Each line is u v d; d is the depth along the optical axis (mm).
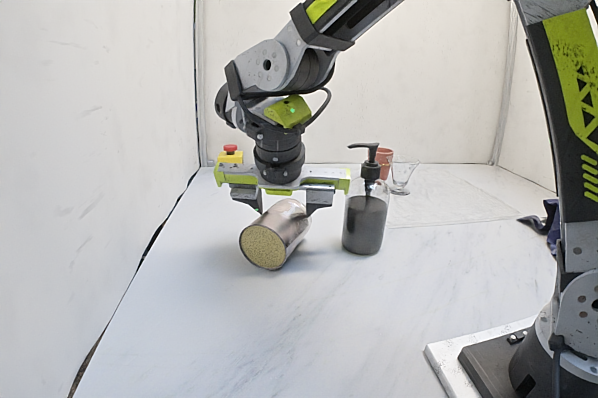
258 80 298
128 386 222
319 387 241
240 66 311
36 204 200
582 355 149
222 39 791
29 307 179
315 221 573
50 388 176
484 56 880
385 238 512
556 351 153
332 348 288
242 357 273
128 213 393
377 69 863
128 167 401
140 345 272
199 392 229
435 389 229
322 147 941
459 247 477
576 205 142
